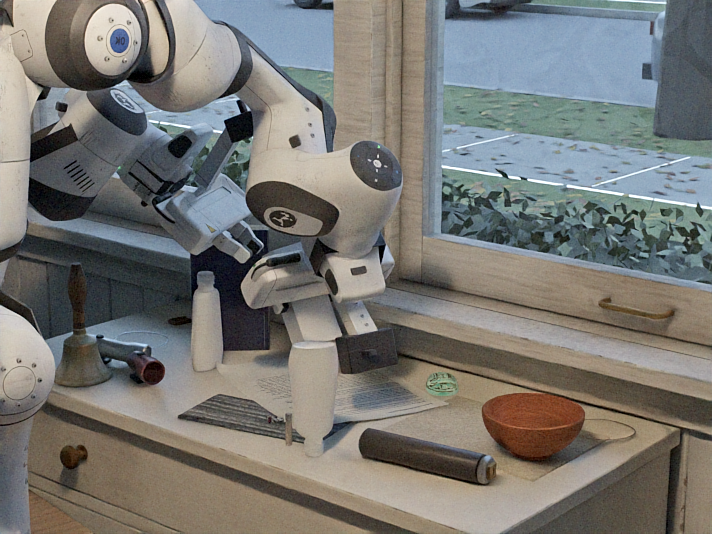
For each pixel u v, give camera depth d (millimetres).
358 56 2006
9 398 1345
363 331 1796
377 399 1901
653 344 1823
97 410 1878
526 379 1931
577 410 1720
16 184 1391
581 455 1720
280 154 1706
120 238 2347
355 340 1784
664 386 1729
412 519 1561
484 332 1886
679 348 1808
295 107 1742
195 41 1520
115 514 1922
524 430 1649
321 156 1701
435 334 1943
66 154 1835
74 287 1940
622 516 1749
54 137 1829
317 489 1645
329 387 1694
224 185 2019
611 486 1714
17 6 1396
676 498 1837
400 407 1872
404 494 1610
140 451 1861
